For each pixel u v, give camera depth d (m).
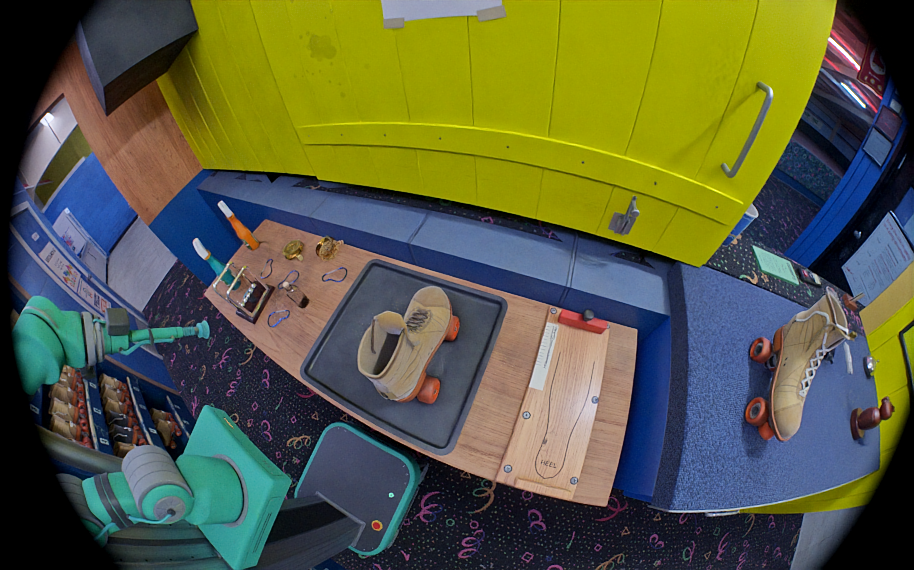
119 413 0.445
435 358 0.574
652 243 0.500
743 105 0.215
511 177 0.526
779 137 0.204
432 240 0.671
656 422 0.395
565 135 0.410
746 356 0.346
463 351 0.581
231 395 1.263
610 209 0.487
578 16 0.247
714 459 0.253
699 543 0.584
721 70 0.201
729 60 0.182
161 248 2.390
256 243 0.829
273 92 0.548
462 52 0.351
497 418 0.491
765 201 2.277
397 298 0.673
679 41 0.207
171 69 0.505
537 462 0.419
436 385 0.518
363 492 0.817
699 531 0.635
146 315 1.653
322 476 0.844
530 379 0.524
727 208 0.345
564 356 0.547
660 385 0.439
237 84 0.544
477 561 0.775
